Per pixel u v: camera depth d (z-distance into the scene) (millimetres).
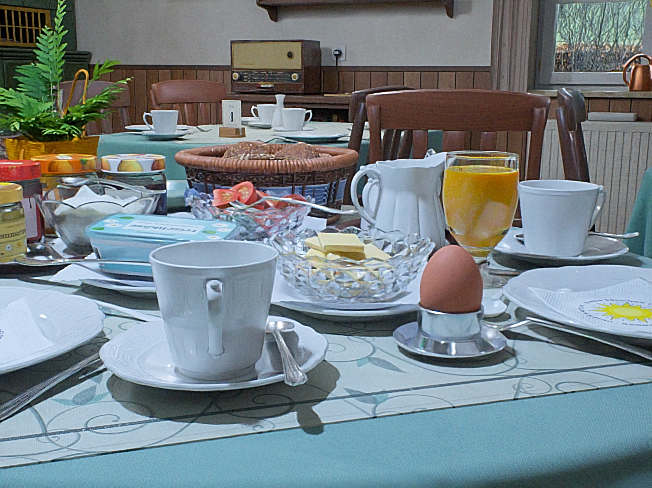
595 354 574
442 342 561
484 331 604
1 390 502
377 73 4569
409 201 835
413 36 4444
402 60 4496
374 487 397
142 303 690
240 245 548
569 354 573
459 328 558
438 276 558
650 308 659
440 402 487
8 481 396
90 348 578
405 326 607
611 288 714
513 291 661
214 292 456
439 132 2940
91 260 720
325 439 440
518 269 821
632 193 3948
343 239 670
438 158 877
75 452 421
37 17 5300
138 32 5262
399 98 1827
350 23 4596
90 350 574
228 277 478
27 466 409
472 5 4272
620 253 806
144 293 693
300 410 474
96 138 1185
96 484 393
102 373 530
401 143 2425
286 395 496
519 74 4152
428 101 1806
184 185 1255
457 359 547
